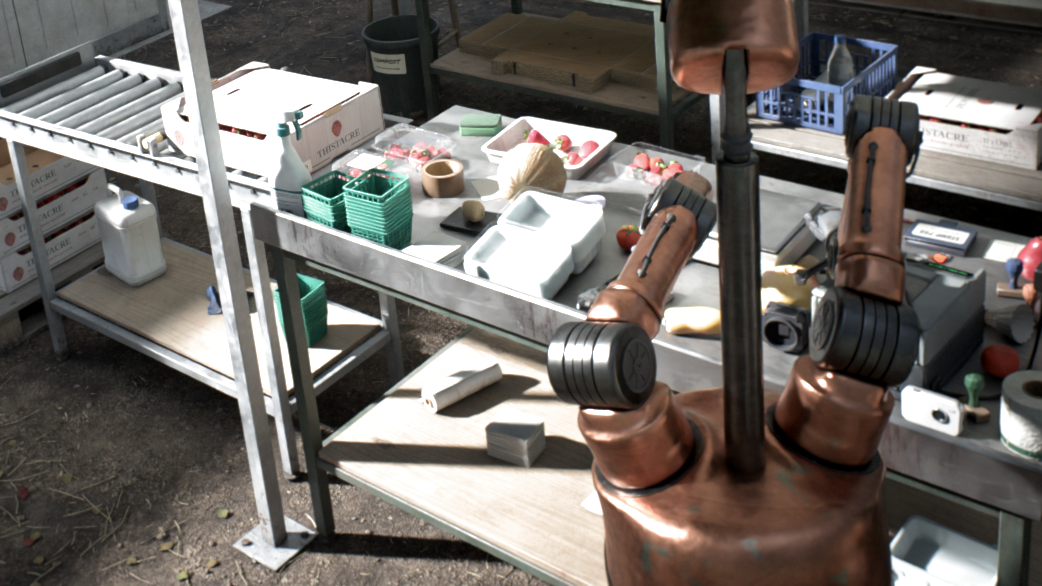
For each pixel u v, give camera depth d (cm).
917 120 191.4
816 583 166.6
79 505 354.6
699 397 194.2
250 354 312.2
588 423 180.7
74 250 455.4
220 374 402.9
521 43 520.6
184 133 344.4
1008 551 200.8
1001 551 201.6
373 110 338.1
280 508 327.9
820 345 177.7
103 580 327.1
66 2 654.5
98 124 380.6
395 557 321.7
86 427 386.4
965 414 212.4
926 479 204.0
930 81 434.2
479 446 313.5
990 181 393.1
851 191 188.7
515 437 303.5
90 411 393.4
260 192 323.2
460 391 327.9
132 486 359.1
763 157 487.7
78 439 381.5
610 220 284.0
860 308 175.5
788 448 179.9
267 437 320.7
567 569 273.7
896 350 173.6
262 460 320.5
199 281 409.4
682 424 181.0
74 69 426.2
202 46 287.4
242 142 328.7
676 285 257.5
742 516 170.6
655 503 177.1
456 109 347.9
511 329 255.6
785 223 257.9
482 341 353.4
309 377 314.4
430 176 302.6
